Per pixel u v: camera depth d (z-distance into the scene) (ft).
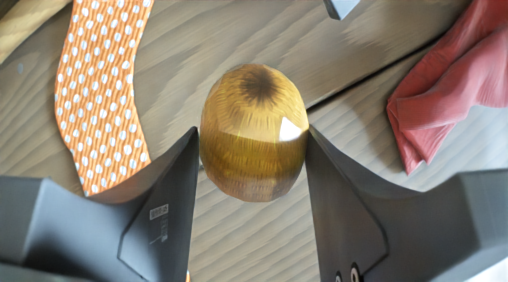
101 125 0.889
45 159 0.912
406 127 0.816
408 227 0.181
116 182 0.899
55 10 0.836
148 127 0.903
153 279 0.278
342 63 0.887
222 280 0.927
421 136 0.865
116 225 0.208
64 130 0.892
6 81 0.898
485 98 0.868
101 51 0.879
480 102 0.877
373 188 0.267
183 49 0.889
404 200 0.186
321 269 0.411
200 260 0.924
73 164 0.911
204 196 0.912
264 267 0.923
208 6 0.882
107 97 0.885
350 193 0.286
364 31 0.881
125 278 0.221
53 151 0.910
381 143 0.899
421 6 0.874
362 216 0.256
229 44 0.887
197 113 0.899
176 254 0.365
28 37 0.889
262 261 0.922
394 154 0.901
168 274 0.329
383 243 0.213
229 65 0.891
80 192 0.916
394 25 0.879
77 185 0.915
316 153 0.421
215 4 0.881
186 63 0.891
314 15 0.880
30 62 0.894
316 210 0.433
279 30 0.884
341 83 0.891
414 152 0.883
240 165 0.406
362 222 0.256
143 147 0.892
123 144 0.892
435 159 0.900
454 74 0.784
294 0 0.878
